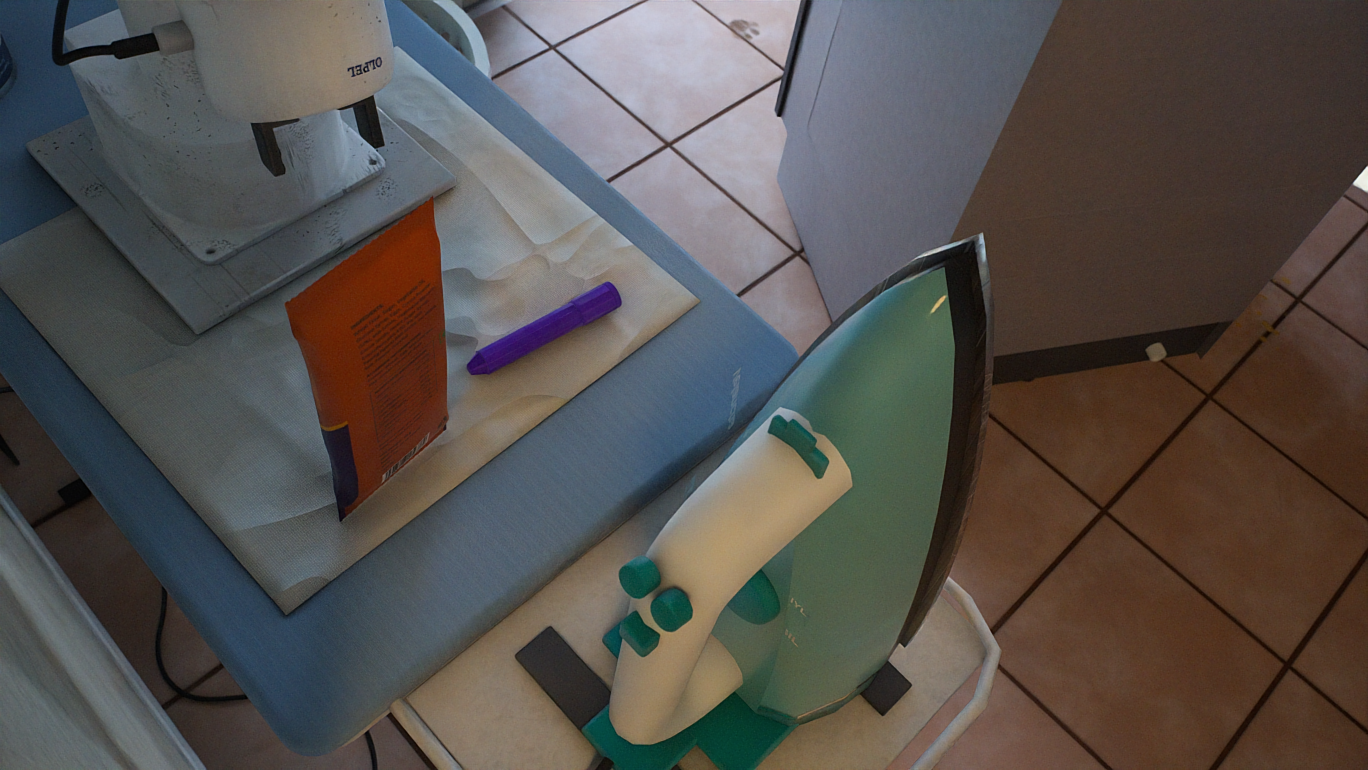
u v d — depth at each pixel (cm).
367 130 47.2
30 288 65.3
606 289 68.4
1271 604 167.0
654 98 211.3
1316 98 135.8
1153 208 146.7
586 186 75.5
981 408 42.9
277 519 59.2
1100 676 157.1
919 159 146.0
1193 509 174.7
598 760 55.8
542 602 60.0
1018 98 122.0
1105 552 168.4
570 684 57.4
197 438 61.3
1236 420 185.7
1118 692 156.1
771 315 185.7
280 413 62.8
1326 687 160.5
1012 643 158.2
